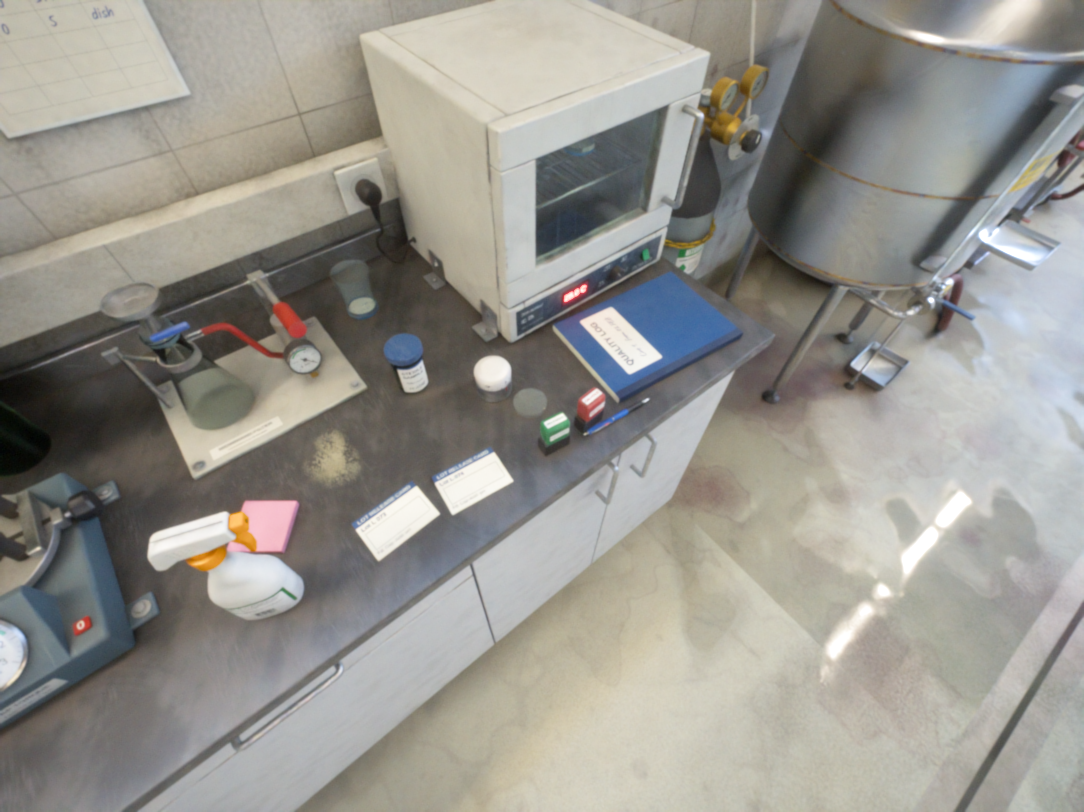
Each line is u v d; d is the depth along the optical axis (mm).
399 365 820
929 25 1072
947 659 1477
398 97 803
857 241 1410
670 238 1432
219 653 646
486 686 1418
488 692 1409
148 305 659
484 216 774
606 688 1419
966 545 1677
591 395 803
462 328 986
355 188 932
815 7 1546
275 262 996
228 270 950
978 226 1287
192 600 683
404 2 850
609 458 832
